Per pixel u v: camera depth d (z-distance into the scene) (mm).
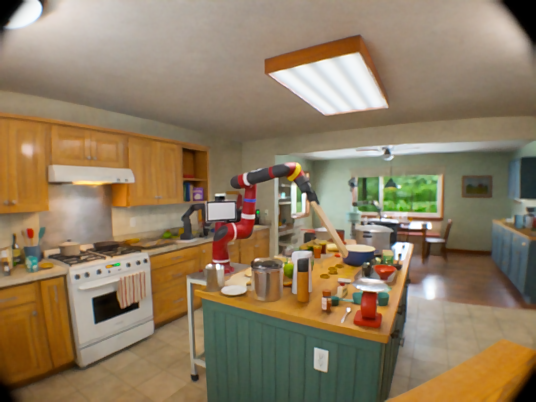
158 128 3523
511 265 3917
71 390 1856
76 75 1955
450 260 5654
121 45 1589
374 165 7351
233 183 1930
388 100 2585
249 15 1359
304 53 1709
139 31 1454
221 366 1626
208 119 3452
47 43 1446
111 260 2370
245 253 4237
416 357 2323
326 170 8060
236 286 1676
